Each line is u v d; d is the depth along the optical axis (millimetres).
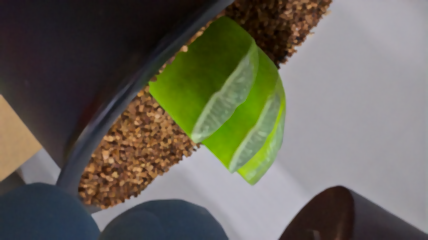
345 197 76
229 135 185
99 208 228
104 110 168
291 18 236
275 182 747
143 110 199
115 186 221
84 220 133
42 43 183
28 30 184
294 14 235
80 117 182
